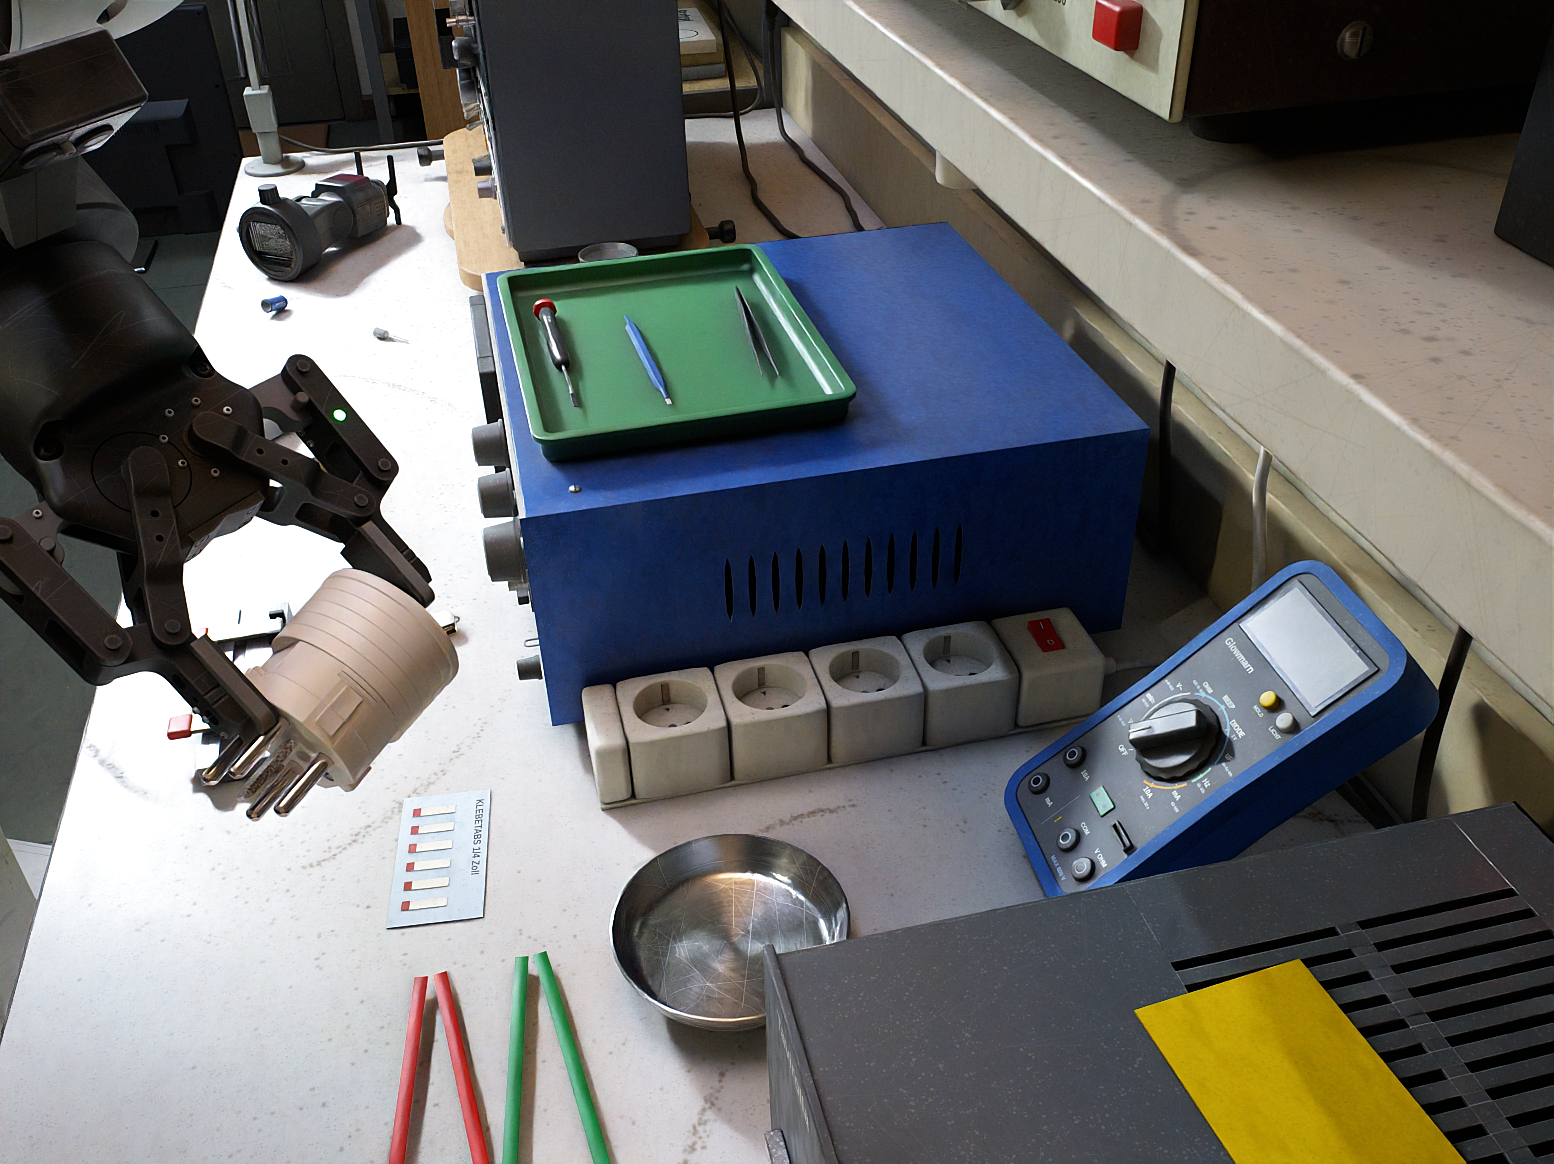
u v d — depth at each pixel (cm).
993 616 78.4
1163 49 24.4
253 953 64.4
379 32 439.8
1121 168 26.5
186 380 48.4
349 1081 58.6
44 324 44.0
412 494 99.0
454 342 120.4
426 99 266.5
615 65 116.5
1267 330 20.6
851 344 83.1
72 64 38.9
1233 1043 43.8
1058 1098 42.6
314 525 51.0
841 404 74.2
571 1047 59.1
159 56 330.2
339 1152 55.8
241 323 124.9
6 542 42.8
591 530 68.8
